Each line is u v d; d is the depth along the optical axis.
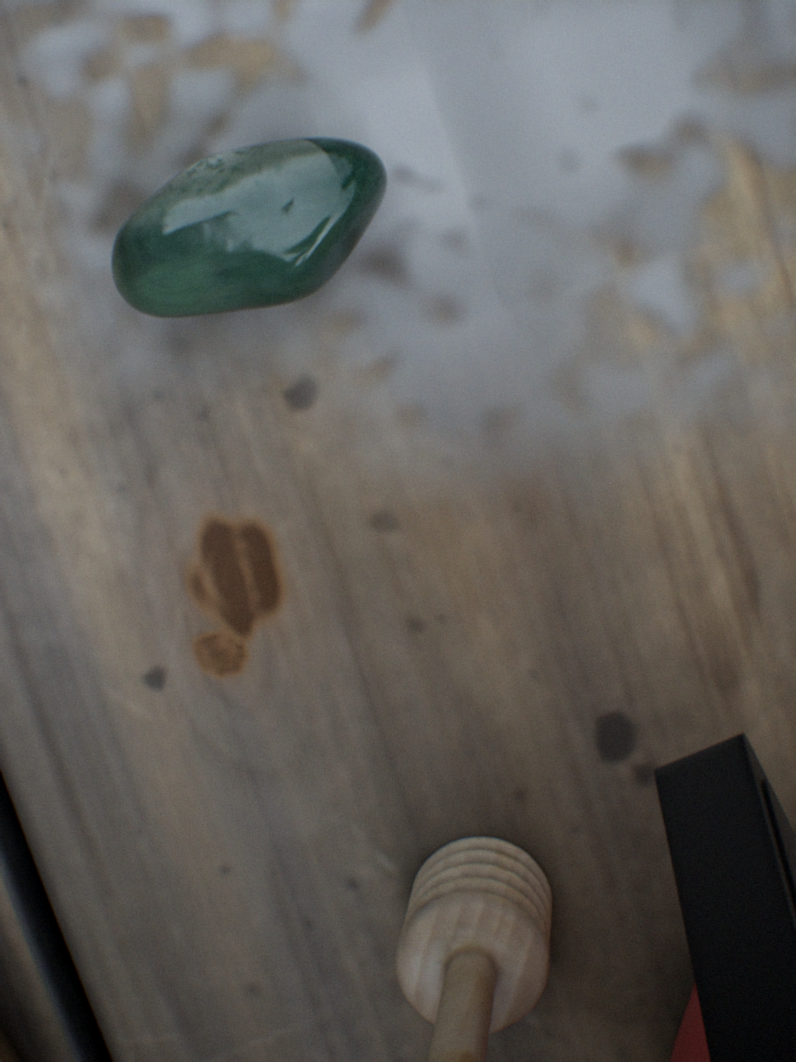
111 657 0.243
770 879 0.061
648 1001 0.241
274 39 0.229
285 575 0.239
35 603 0.243
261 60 0.229
